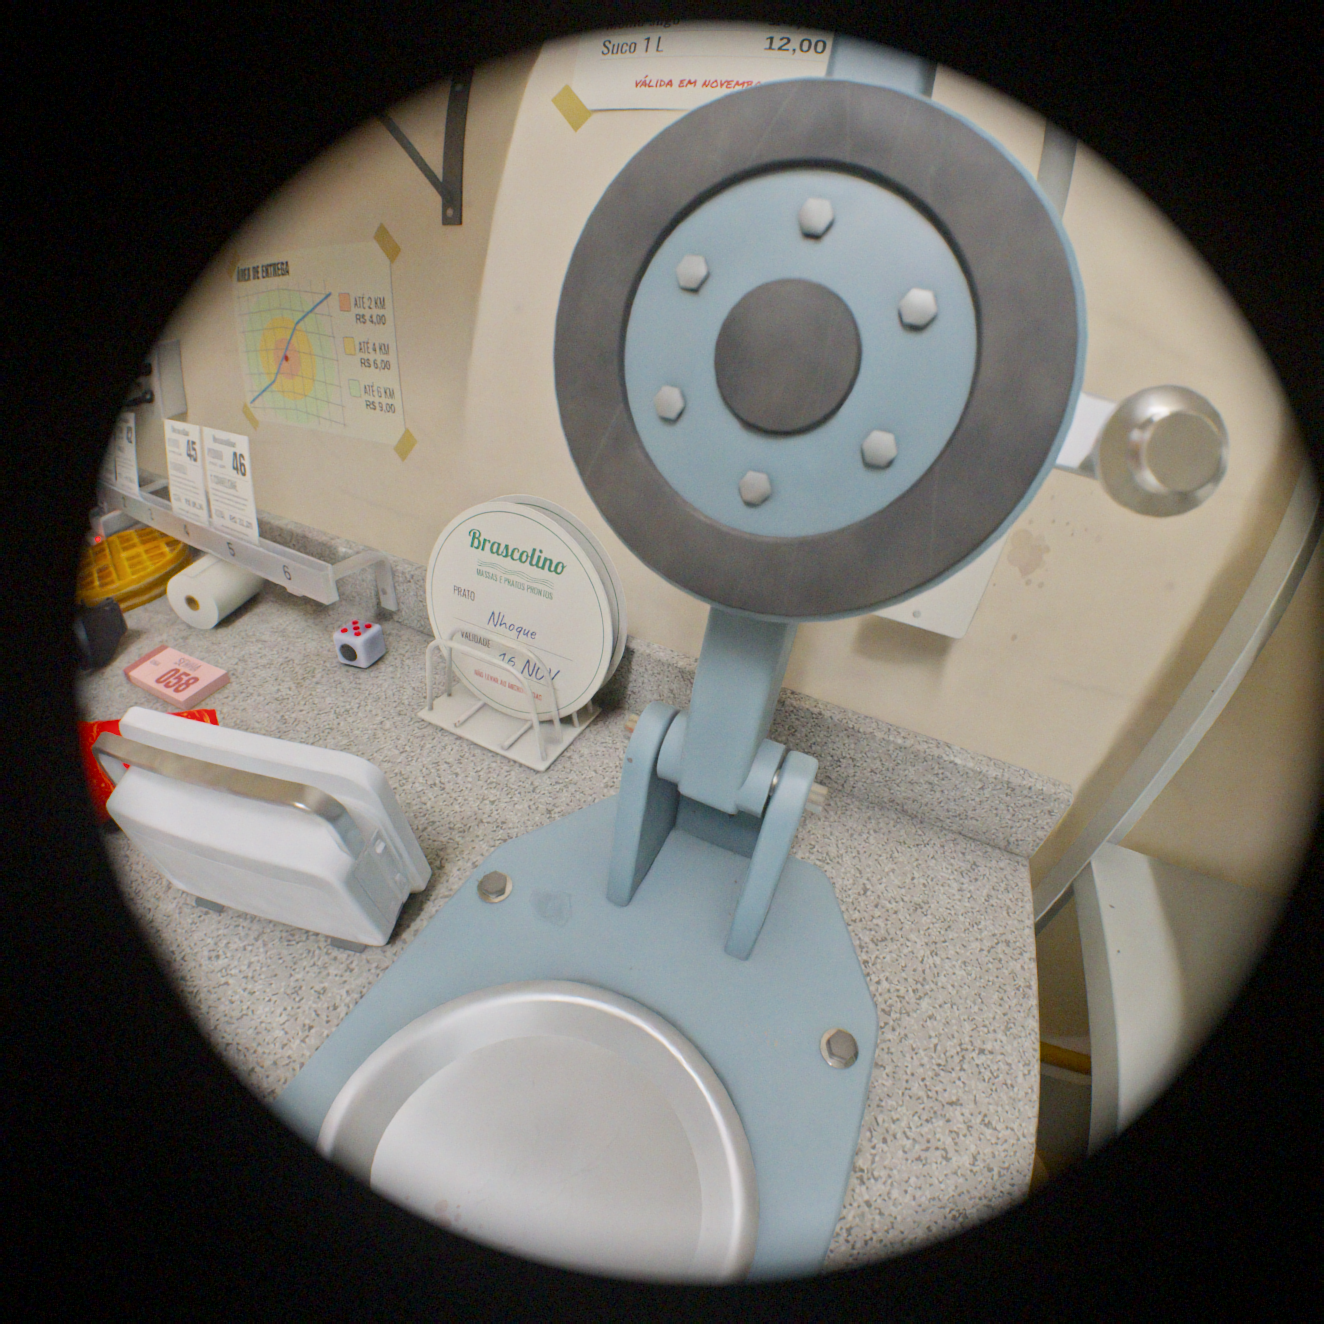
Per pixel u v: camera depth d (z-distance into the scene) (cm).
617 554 52.6
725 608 18.7
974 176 12.0
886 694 49.1
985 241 12.5
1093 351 31.6
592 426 17.8
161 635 48.5
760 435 16.4
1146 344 30.1
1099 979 31.1
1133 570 36.7
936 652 45.5
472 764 42.0
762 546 17.2
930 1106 26.0
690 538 17.9
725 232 14.8
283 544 57.9
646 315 16.3
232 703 42.9
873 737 41.1
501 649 44.2
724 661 23.0
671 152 14.2
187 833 22.6
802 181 13.7
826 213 13.6
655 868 34.2
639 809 28.3
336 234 46.6
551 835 35.1
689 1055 23.7
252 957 27.0
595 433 17.8
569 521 40.8
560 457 49.8
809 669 50.8
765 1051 26.0
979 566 36.7
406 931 30.4
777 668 23.0
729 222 14.6
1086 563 37.8
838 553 16.4
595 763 43.9
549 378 46.4
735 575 17.8
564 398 17.8
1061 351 12.8
